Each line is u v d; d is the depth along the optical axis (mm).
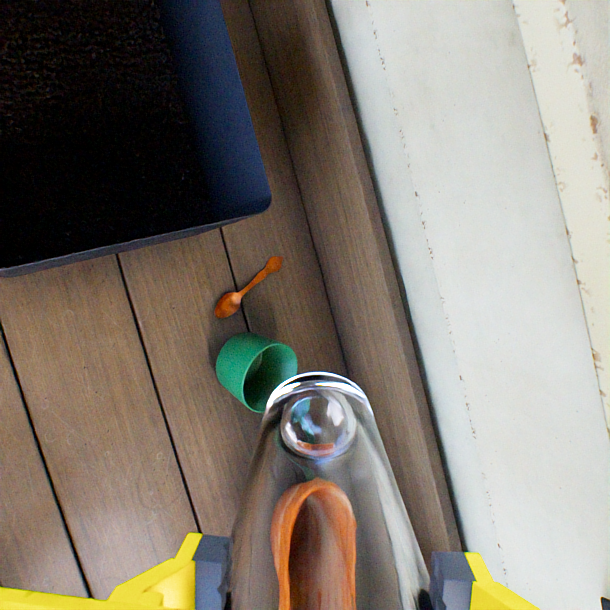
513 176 423
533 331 445
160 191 493
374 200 544
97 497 478
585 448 433
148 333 516
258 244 591
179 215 506
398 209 547
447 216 485
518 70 396
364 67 532
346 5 528
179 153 509
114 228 472
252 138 434
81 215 470
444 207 485
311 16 525
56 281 473
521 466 490
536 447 472
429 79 460
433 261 511
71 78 464
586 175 167
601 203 166
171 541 512
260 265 590
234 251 574
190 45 476
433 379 570
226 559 154
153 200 494
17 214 431
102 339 492
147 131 493
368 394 623
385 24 481
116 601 123
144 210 496
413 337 578
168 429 527
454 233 483
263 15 594
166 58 512
